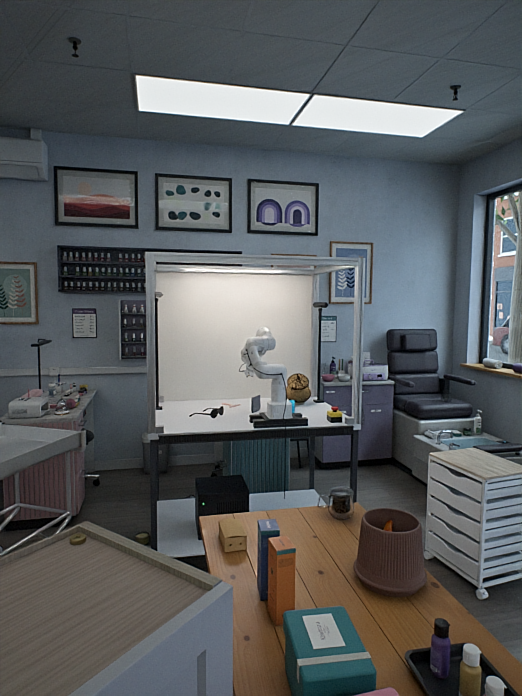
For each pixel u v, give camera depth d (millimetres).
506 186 4415
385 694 788
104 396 4353
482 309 4839
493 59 2821
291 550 1137
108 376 4346
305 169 4585
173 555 2487
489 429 4552
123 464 4431
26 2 2318
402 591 1240
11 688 480
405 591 1241
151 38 2626
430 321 5018
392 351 4782
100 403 4350
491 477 2475
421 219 4896
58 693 474
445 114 3614
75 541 764
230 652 646
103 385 4343
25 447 2775
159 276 3092
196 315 3162
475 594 2547
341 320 4797
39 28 2540
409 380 4756
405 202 4841
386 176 4772
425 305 4989
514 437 4234
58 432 2871
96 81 3141
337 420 2625
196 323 3167
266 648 1068
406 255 4893
